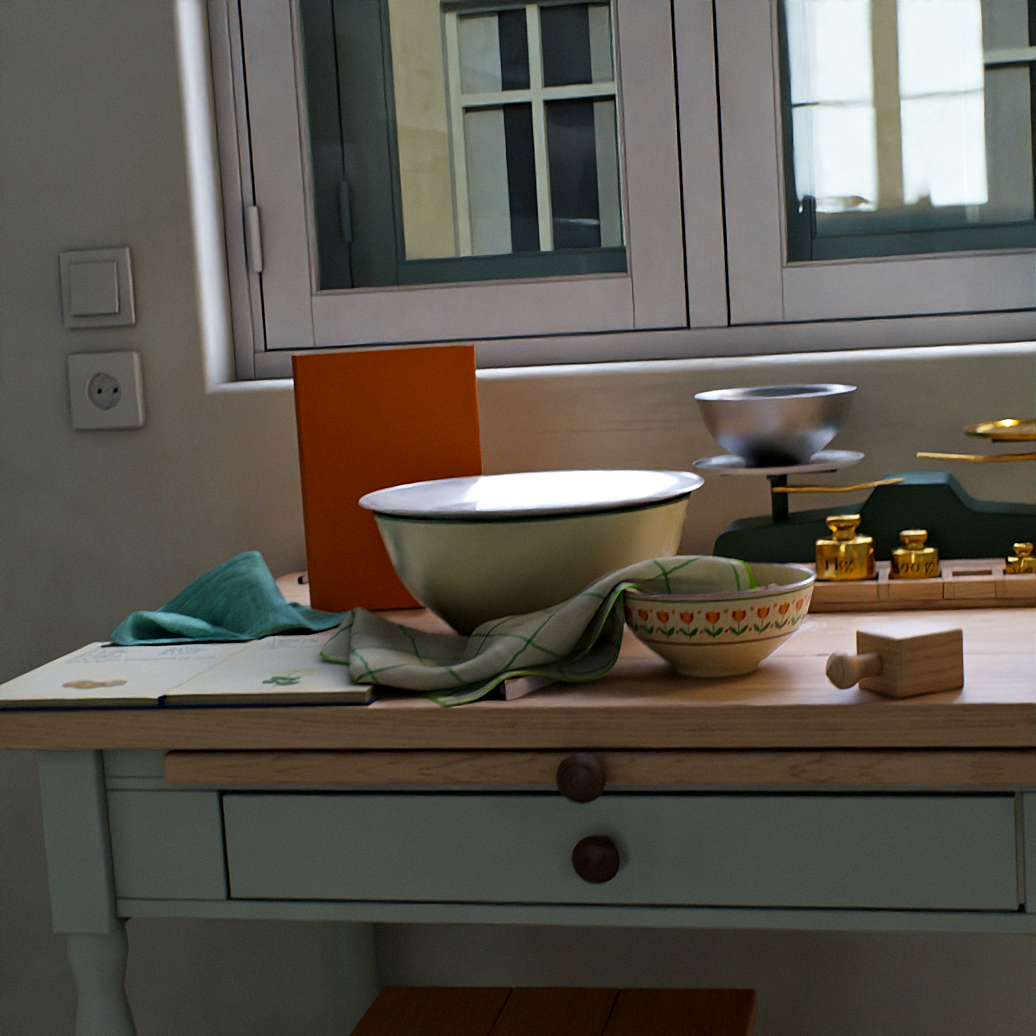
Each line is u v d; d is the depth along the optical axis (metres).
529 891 1.426
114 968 1.515
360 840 1.451
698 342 2.060
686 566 1.450
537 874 1.423
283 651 1.580
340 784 1.451
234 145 2.148
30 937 2.258
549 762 1.376
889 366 1.949
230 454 2.122
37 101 2.119
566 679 1.420
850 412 1.964
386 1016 1.627
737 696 1.361
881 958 2.032
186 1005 2.224
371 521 1.798
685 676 1.438
